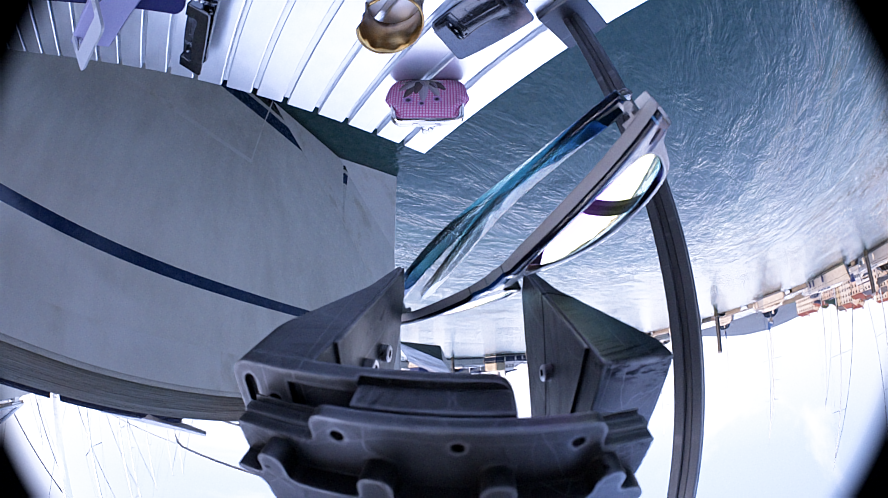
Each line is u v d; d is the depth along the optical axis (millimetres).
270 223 979
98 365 284
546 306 100
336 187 1603
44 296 201
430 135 481
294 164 1277
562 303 95
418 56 336
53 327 207
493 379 58
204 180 733
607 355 63
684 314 157
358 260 1526
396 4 264
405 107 345
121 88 437
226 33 249
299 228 1137
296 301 971
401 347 1839
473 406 52
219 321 638
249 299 770
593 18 257
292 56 310
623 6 240
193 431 484
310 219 1233
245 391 60
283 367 58
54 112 227
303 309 991
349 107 410
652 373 60
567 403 74
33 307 170
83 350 261
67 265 270
